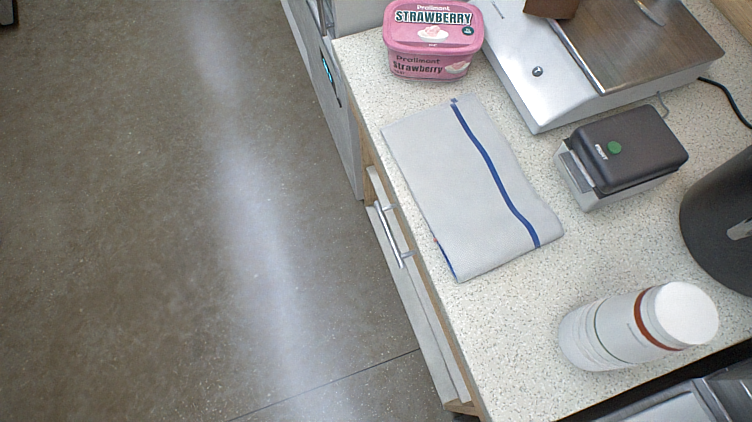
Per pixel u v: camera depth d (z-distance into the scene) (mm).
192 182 1771
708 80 820
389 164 763
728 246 622
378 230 1570
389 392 1463
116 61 2015
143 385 1476
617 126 667
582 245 704
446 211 718
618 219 720
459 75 812
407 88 825
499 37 806
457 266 675
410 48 744
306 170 1787
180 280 1615
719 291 673
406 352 1512
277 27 2084
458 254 678
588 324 560
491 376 629
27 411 1448
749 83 824
